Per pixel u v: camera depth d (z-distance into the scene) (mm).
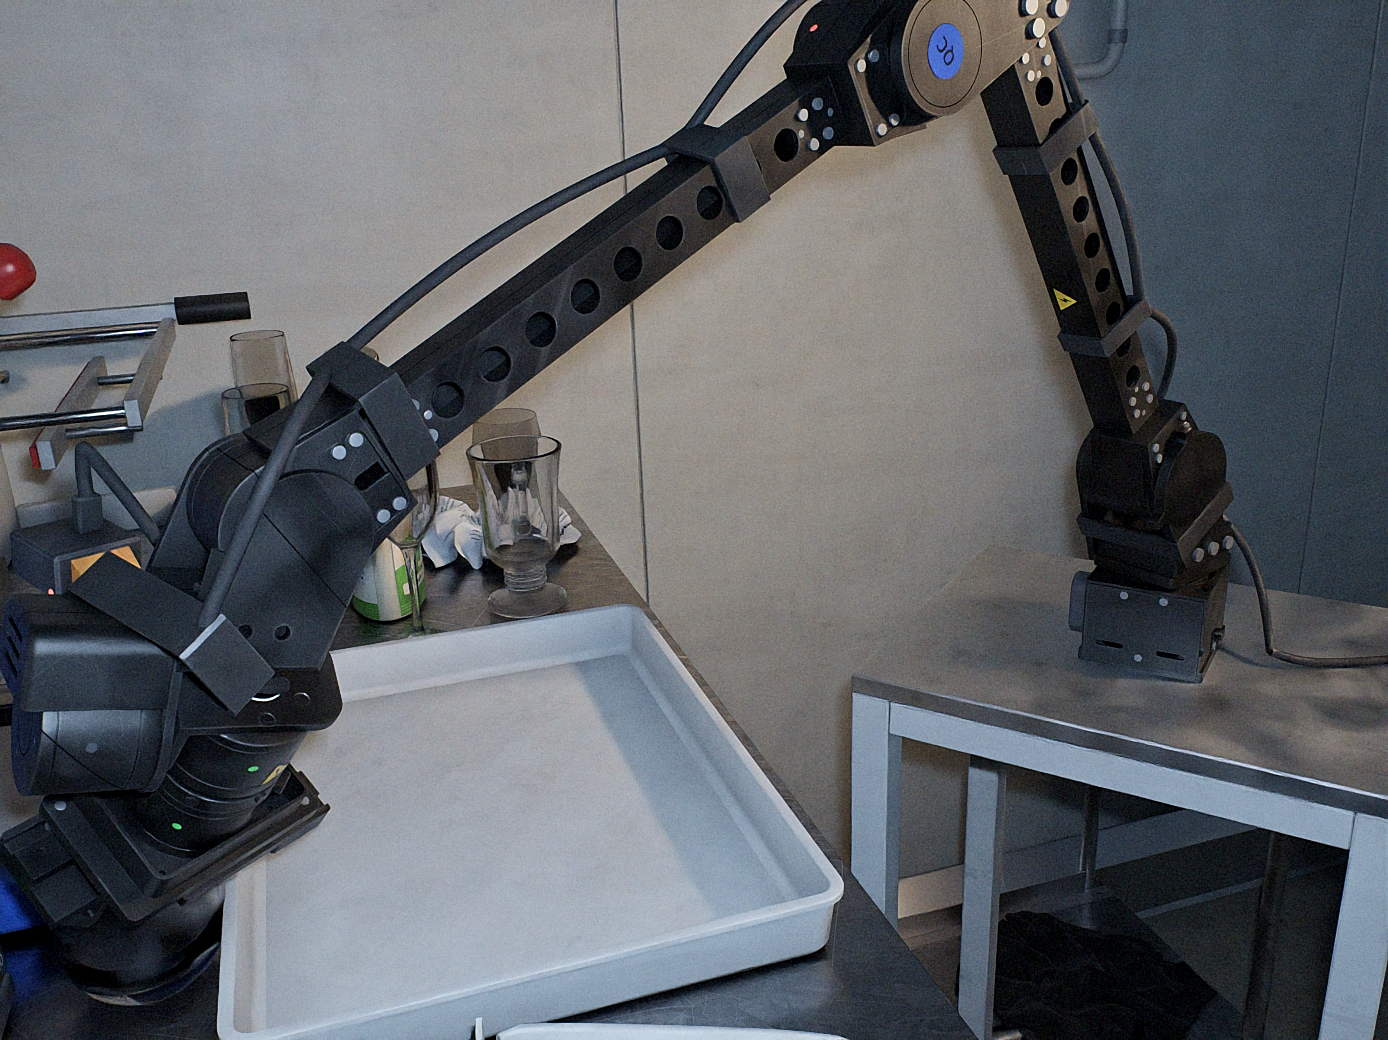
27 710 447
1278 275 1782
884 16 601
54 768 459
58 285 1291
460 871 715
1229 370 1807
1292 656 909
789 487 1638
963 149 1566
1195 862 2038
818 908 618
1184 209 1697
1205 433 849
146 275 1314
